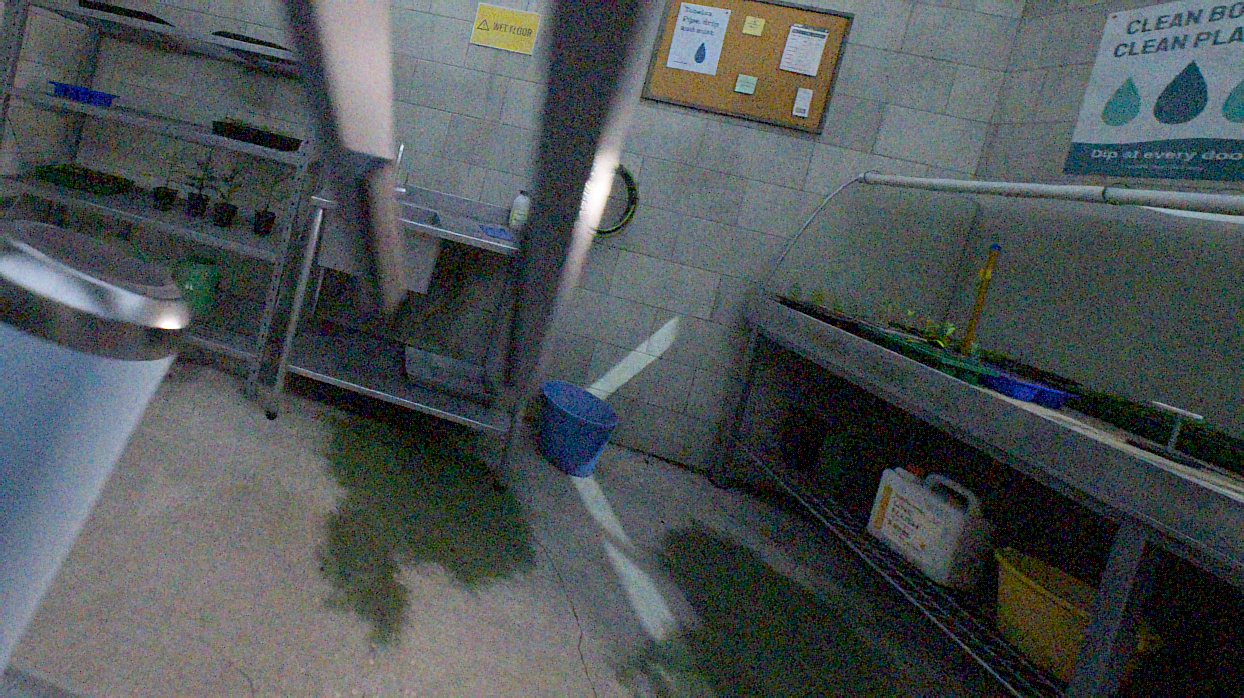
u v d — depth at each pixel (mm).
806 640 1296
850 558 1684
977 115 1889
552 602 1230
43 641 895
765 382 2004
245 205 2304
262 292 2298
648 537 1551
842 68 1951
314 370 1740
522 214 2023
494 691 990
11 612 126
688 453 2048
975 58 1887
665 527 1619
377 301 82
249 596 1066
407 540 1317
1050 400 1268
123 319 133
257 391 1851
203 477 1370
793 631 1316
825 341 1599
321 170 2209
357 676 959
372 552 1253
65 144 2430
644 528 1589
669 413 2057
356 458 1601
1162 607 1256
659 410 2062
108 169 2399
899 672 1264
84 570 1039
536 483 1691
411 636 1062
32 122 2200
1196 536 842
